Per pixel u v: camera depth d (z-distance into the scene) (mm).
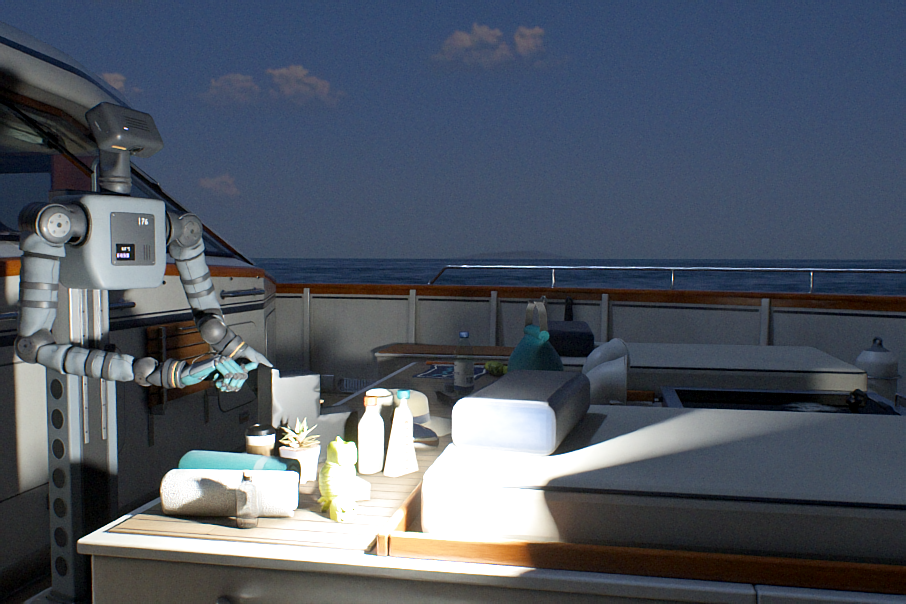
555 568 1253
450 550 1283
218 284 3906
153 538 1390
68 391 1961
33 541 2664
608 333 5442
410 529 1424
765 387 2687
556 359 2514
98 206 1834
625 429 1696
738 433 1660
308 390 1850
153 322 3348
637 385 2769
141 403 3272
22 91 4176
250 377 1963
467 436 1479
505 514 1313
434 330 6091
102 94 4687
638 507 1274
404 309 6177
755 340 4887
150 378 1729
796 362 2804
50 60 4214
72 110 4588
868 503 1215
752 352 3102
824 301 4621
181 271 2120
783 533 1236
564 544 1253
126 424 3172
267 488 1463
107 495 2063
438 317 6072
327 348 6409
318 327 6416
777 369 2685
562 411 1499
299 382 1837
